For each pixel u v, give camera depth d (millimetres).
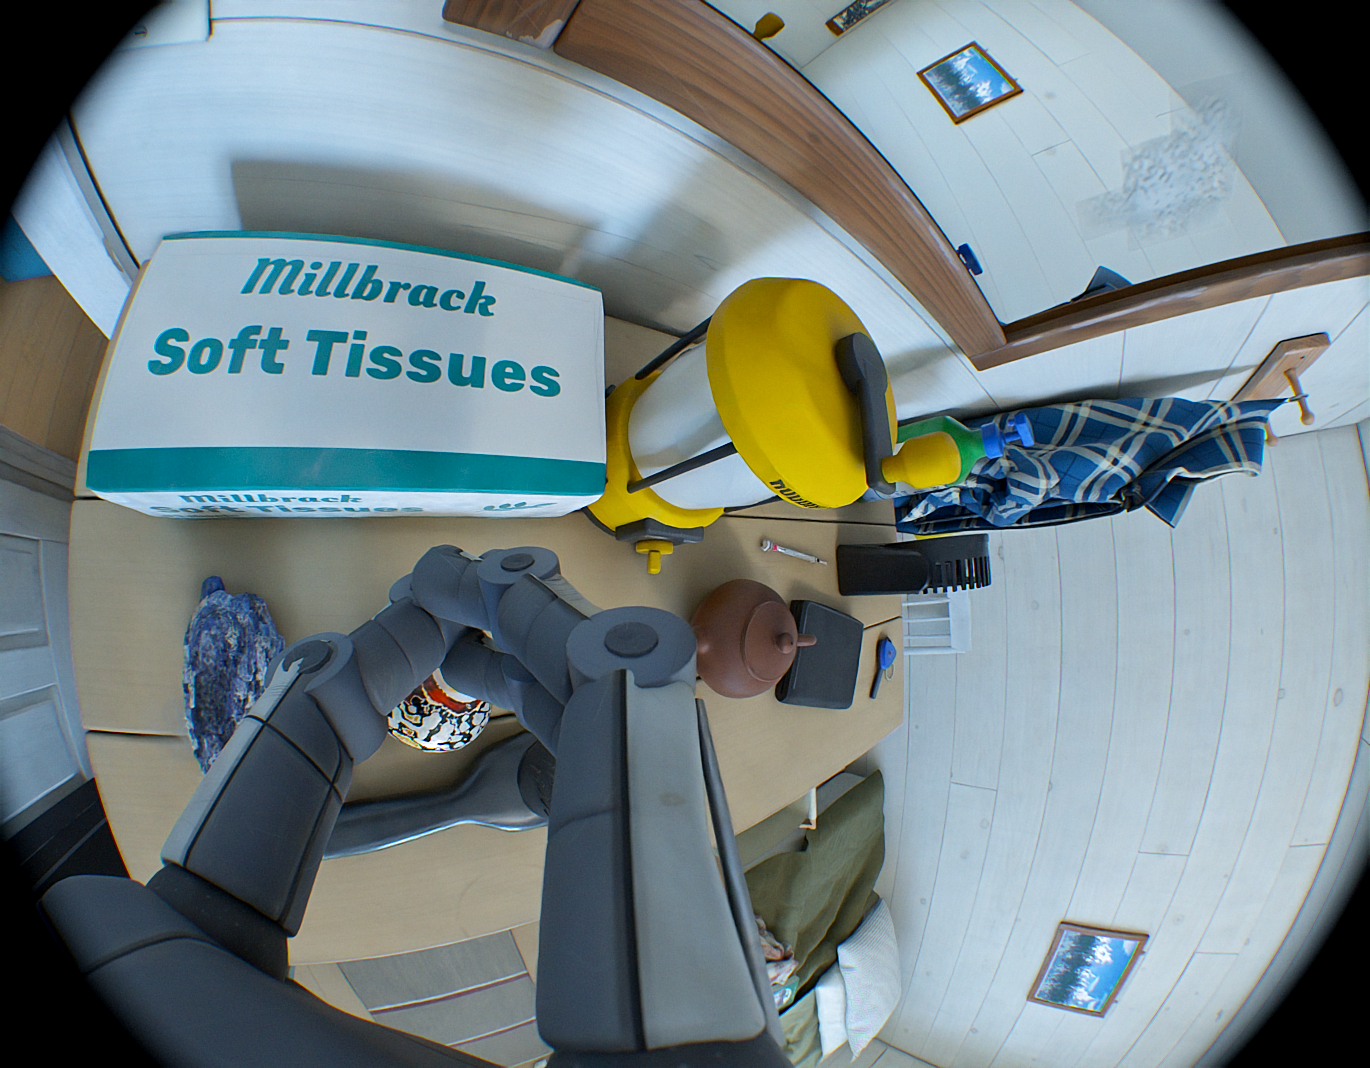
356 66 69
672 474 177
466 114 117
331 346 115
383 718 66
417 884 154
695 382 160
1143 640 792
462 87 101
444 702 158
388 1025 567
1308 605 326
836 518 424
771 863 1040
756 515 349
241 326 90
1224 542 587
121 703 72
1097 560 938
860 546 398
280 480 103
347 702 56
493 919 174
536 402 169
